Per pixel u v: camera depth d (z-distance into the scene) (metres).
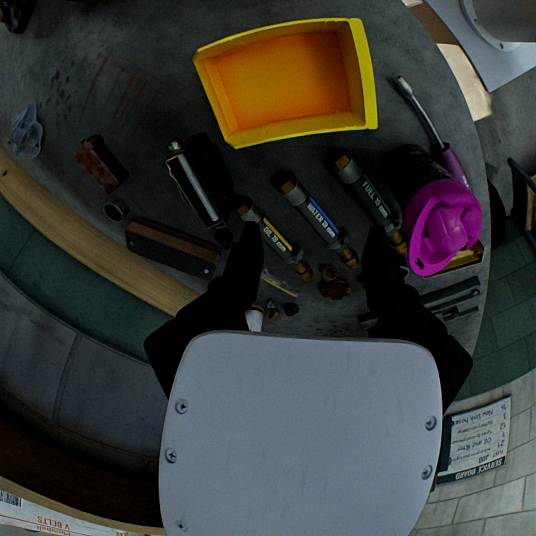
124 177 0.287
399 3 0.057
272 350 0.071
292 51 0.149
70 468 0.151
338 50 0.138
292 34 0.127
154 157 0.273
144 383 0.411
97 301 0.395
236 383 0.064
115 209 0.366
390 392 0.056
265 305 0.584
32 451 0.101
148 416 0.384
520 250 0.808
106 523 0.075
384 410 0.052
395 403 0.053
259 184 0.298
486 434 0.523
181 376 0.068
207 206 0.264
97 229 0.418
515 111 0.358
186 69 0.172
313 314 0.591
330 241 0.330
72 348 0.321
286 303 0.562
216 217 0.280
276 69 0.168
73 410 0.267
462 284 0.381
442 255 0.181
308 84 0.178
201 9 0.103
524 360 0.551
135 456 0.317
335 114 0.191
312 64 0.158
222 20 0.120
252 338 0.075
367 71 0.114
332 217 0.326
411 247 0.162
